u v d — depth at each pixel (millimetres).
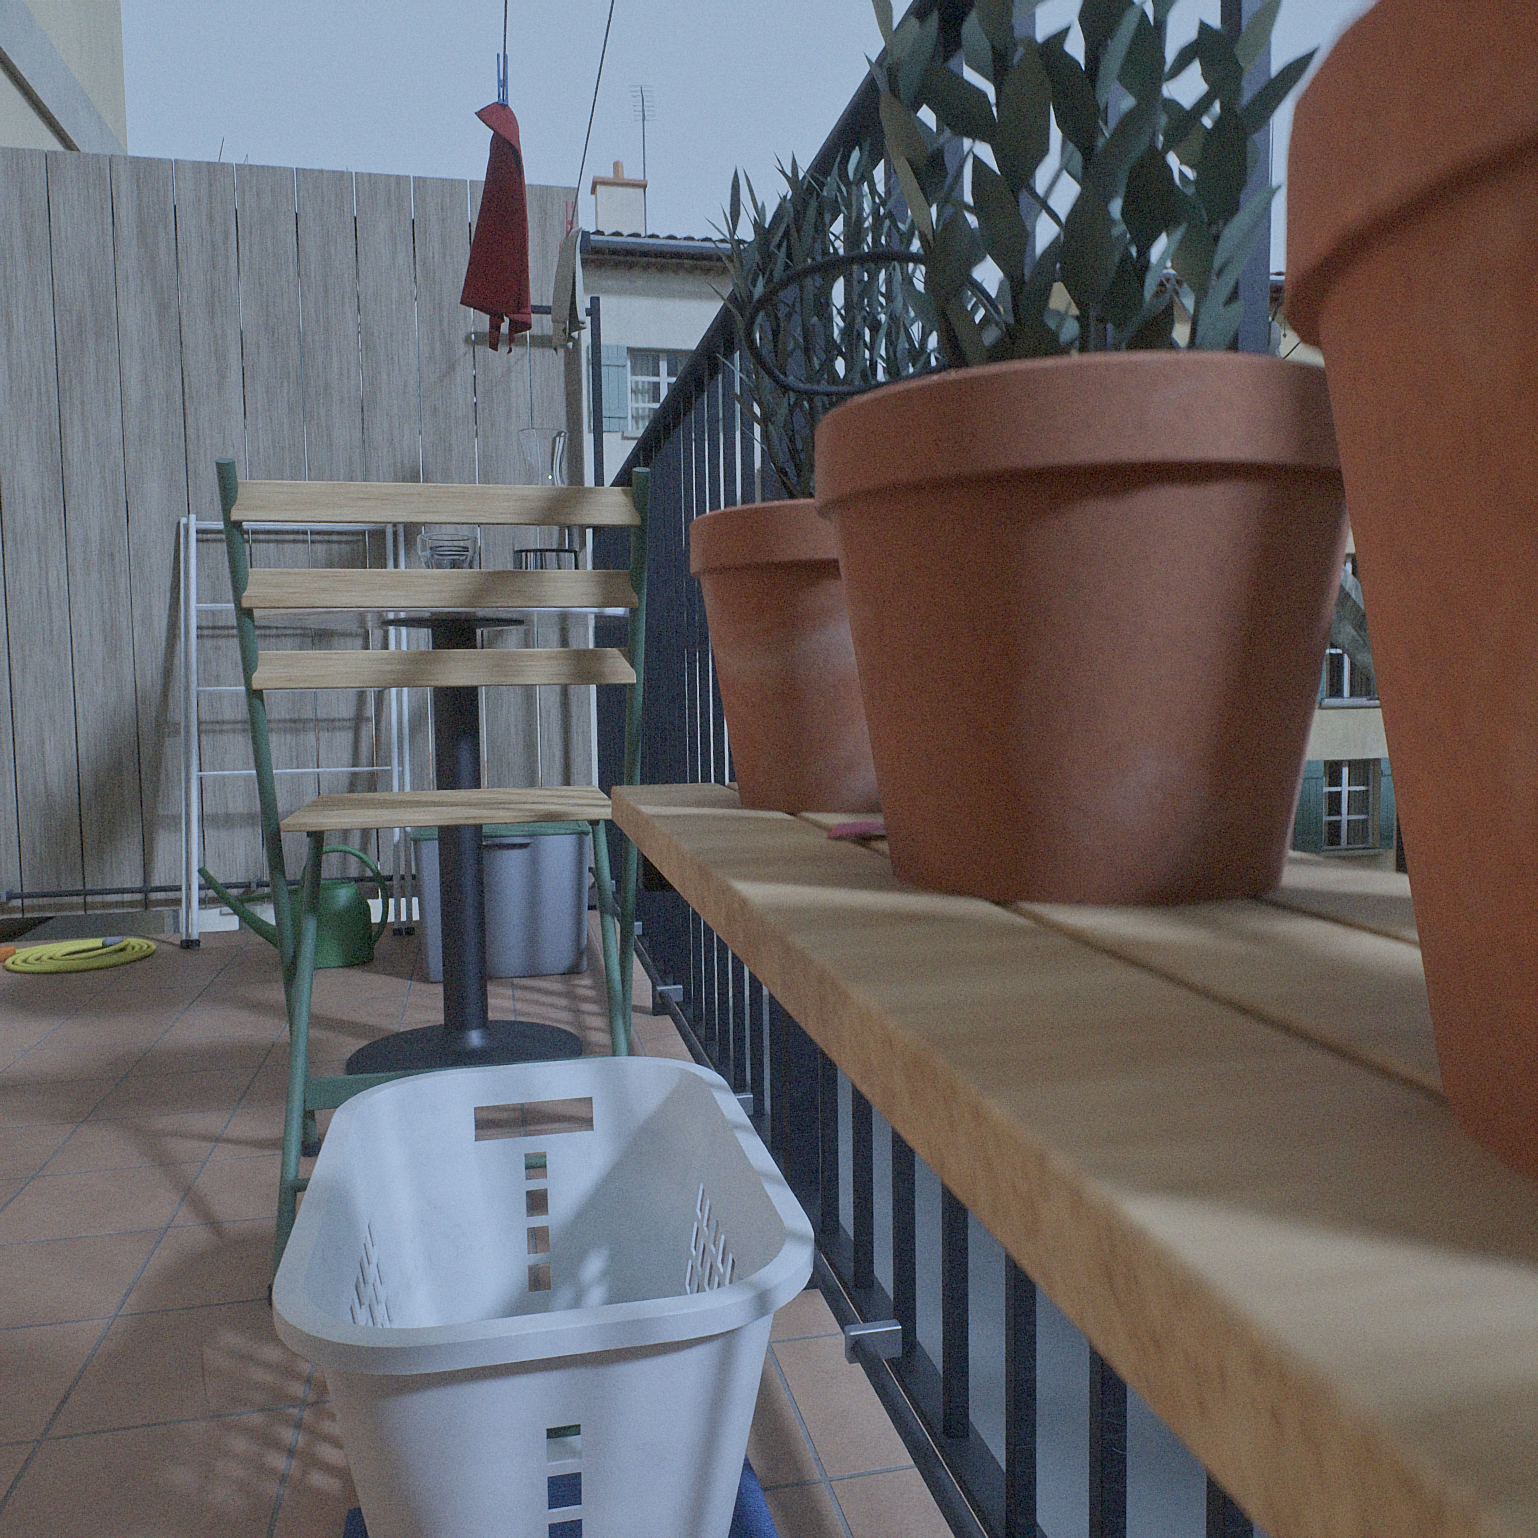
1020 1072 170
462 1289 1133
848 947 249
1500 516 118
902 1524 887
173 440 2972
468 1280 1137
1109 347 321
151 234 2934
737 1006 1526
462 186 3079
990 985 217
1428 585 130
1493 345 115
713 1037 1736
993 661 285
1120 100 571
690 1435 762
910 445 284
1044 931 262
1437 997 149
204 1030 2188
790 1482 935
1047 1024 193
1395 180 119
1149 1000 206
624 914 1527
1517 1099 131
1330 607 302
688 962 1935
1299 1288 109
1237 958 235
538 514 1268
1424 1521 84
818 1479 938
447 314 3090
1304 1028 191
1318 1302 107
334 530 3064
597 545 3189
